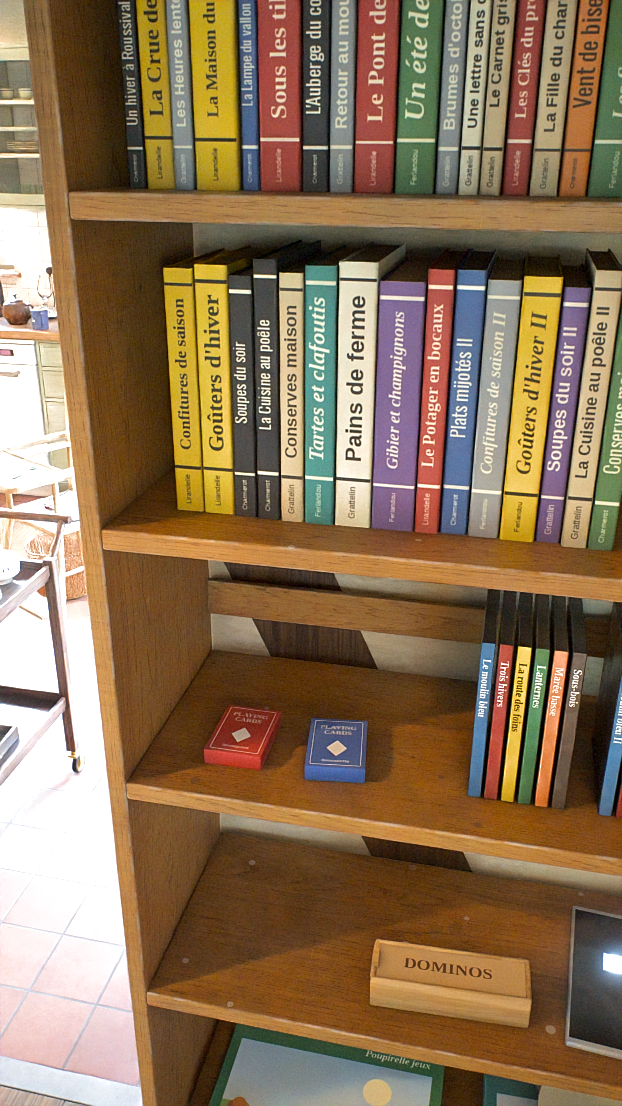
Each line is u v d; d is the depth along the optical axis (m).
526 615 0.951
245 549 0.845
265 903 1.259
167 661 1.088
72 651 3.448
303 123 0.748
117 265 0.852
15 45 4.224
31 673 3.303
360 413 0.834
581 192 0.722
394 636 1.207
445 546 0.839
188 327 0.840
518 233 0.976
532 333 0.774
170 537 0.857
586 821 0.943
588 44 0.681
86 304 0.800
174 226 0.979
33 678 3.272
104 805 2.649
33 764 2.821
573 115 0.702
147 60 0.755
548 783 0.949
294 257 0.853
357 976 1.150
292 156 0.758
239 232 1.040
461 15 0.693
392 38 0.706
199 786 0.990
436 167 0.742
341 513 0.878
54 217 0.758
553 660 0.891
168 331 0.846
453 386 0.810
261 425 0.859
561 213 0.673
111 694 0.948
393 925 1.225
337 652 1.235
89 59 0.763
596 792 0.977
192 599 1.156
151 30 0.745
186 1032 1.315
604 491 0.811
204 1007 1.113
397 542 0.847
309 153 0.756
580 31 0.679
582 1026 1.078
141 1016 1.145
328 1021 1.091
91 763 2.827
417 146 0.735
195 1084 1.388
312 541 0.847
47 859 2.448
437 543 0.845
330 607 1.180
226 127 0.758
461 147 0.730
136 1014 1.146
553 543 0.847
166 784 0.993
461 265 0.796
